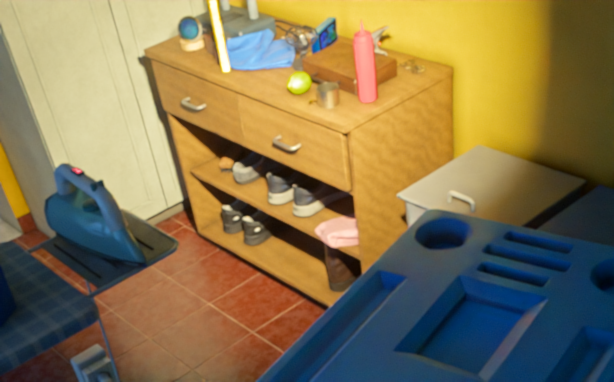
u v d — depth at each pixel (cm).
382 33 238.2
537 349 147.4
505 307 161.4
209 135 307.1
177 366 275.2
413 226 181.8
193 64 262.7
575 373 145.2
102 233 160.5
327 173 236.4
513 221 210.2
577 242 169.8
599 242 198.9
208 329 288.1
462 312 162.7
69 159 299.9
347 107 226.9
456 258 171.0
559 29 208.0
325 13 267.9
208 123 271.7
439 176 231.2
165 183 331.5
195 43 270.1
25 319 150.4
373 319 159.5
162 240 166.9
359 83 224.6
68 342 292.2
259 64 255.1
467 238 178.5
